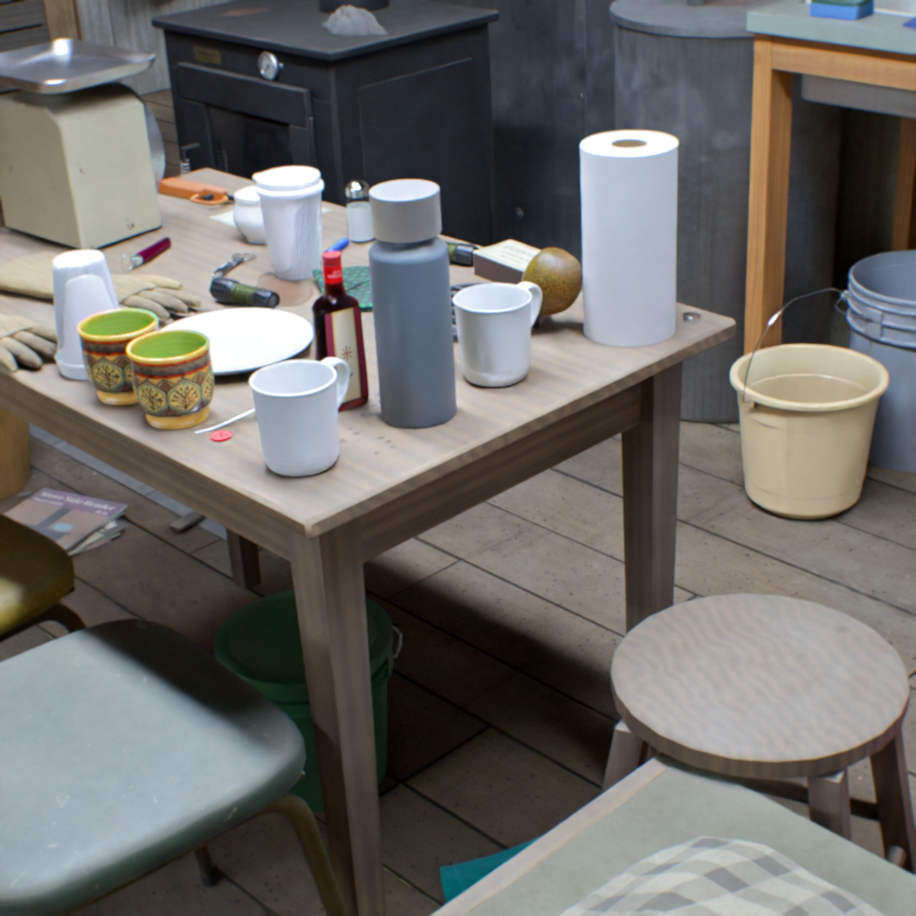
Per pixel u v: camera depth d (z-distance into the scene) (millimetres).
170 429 1737
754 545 2940
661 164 1789
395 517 1713
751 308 3099
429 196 1606
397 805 2321
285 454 1597
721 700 1730
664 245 1835
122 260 2189
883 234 3529
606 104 3932
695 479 3186
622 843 1590
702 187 3170
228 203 2473
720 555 2916
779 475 2963
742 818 1614
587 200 1830
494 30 4122
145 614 2831
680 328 1923
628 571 2101
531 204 4248
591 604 2785
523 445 1828
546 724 2477
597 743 2427
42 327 1959
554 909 1510
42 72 2279
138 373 1705
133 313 1827
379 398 1783
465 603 2810
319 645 1694
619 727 1754
